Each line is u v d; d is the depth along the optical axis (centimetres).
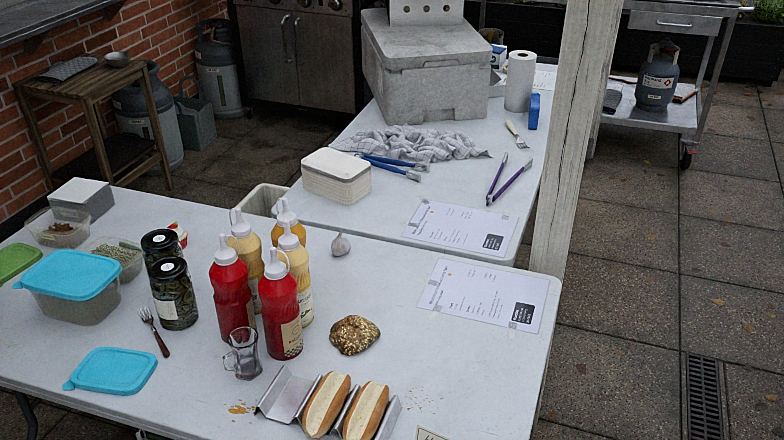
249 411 138.7
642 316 271.2
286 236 147.5
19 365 150.1
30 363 150.5
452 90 246.0
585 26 146.8
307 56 386.8
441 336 156.7
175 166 371.5
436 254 183.4
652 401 234.9
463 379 145.6
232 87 415.8
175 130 363.8
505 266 178.9
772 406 233.4
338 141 239.7
